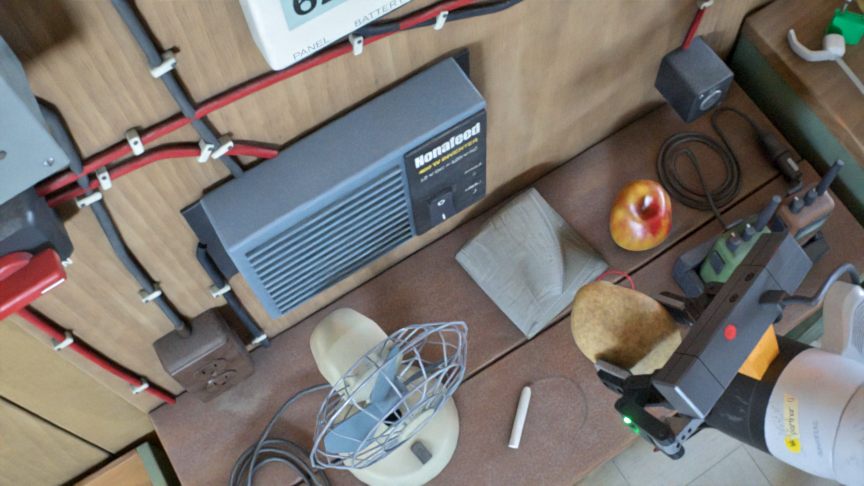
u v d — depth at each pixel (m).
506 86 0.769
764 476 1.599
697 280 0.876
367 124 0.647
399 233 0.737
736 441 1.629
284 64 0.518
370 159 0.635
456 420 0.864
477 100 0.650
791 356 0.528
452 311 0.919
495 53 0.713
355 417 0.695
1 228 0.488
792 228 0.821
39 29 0.432
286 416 0.882
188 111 0.542
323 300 0.917
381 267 0.933
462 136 0.661
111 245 0.614
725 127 0.991
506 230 0.901
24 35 0.429
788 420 0.507
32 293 0.504
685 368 0.497
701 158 0.976
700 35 0.914
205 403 0.891
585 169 0.977
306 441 0.871
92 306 0.672
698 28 0.897
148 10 0.467
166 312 0.731
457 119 0.647
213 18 0.502
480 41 0.686
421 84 0.659
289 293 0.710
